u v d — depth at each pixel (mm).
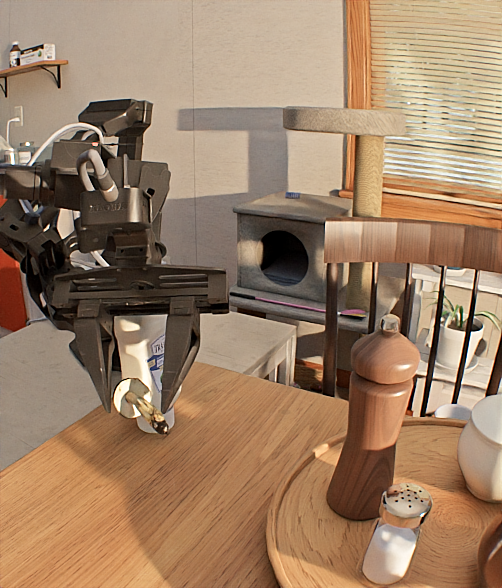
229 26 1749
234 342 965
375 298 957
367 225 923
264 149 1848
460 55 1388
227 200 1999
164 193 458
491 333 1598
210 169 1994
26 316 2236
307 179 1799
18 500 422
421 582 295
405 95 1552
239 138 1886
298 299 1515
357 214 1331
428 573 302
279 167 1841
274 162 1845
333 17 1543
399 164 1637
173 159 2069
